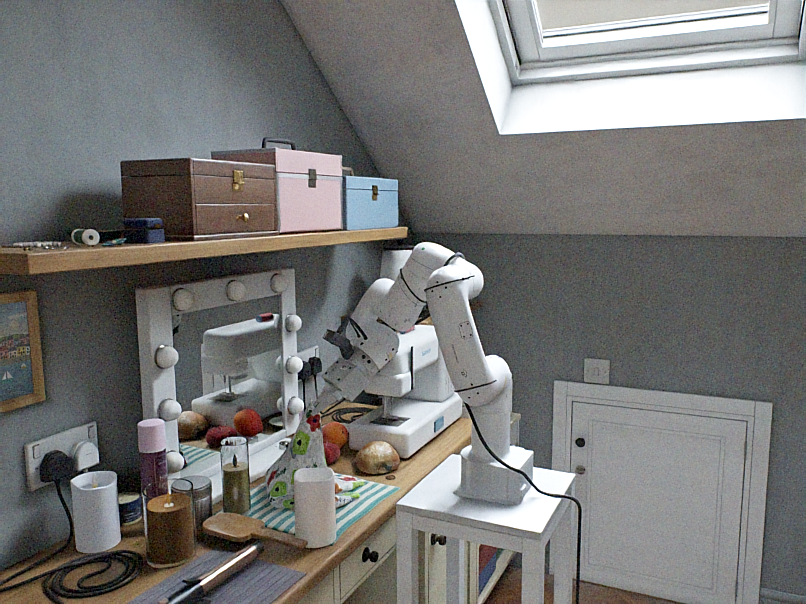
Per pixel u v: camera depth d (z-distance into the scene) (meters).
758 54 1.809
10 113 1.144
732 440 2.221
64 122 1.237
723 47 1.850
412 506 1.346
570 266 2.389
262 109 1.753
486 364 1.278
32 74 1.176
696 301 2.227
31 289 1.191
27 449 1.197
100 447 1.348
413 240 2.637
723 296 2.190
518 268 2.471
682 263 2.231
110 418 1.366
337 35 1.852
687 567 2.334
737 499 2.237
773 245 2.111
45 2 1.191
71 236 1.096
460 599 1.640
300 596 1.115
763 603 2.243
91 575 1.143
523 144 2.038
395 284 1.431
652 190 2.068
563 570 1.507
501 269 2.499
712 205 2.057
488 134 2.040
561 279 2.409
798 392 2.133
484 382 1.272
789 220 2.027
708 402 2.238
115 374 1.372
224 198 1.296
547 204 2.262
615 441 2.385
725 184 1.965
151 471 1.274
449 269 1.297
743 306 2.169
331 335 1.420
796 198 1.940
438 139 2.118
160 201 1.247
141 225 1.153
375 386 1.682
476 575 2.017
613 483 2.407
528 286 2.463
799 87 1.739
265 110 1.765
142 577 1.141
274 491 1.395
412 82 1.933
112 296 1.355
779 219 2.034
